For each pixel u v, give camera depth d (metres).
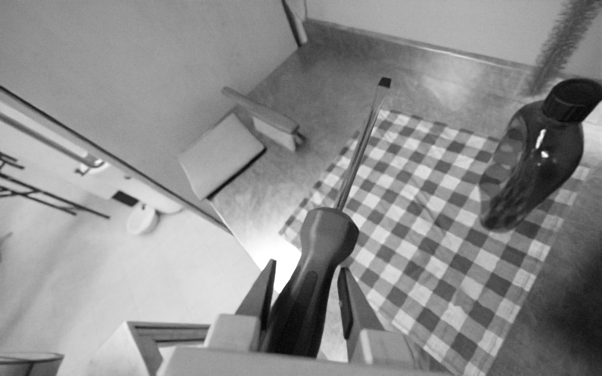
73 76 0.505
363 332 0.083
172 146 0.713
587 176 0.348
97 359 0.505
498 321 0.307
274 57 0.766
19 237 2.475
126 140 0.629
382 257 0.387
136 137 0.640
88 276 1.882
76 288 1.864
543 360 0.279
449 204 0.391
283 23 0.726
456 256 0.355
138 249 1.841
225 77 0.703
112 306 1.668
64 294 1.876
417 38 0.504
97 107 0.556
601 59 0.331
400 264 0.374
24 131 0.533
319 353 1.137
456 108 0.471
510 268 0.327
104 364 0.494
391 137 0.487
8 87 0.458
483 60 0.429
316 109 0.599
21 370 0.344
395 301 0.353
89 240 2.083
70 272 1.972
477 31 0.415
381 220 0.416
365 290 0.373
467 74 0.466
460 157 0.422
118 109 0.583
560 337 0.283
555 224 0.334
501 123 0.427
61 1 0.443
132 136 0.633
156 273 1.676
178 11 0.556
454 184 0.404
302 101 0.630
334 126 0.553
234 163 0.579
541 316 0.297
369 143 0.498
